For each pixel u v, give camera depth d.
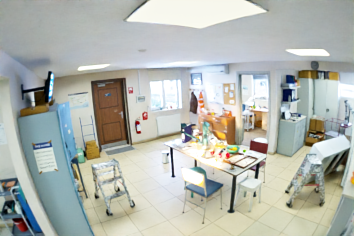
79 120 5.031
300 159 3.951
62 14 0.720
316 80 4.817
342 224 1.135
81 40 1.335
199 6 0.865
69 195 1.656
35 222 1.706
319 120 4.577
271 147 4.492
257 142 3.295
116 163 2.889
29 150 1.389
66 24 0.880
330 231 1.255
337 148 2.578
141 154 5.243
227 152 3.128
